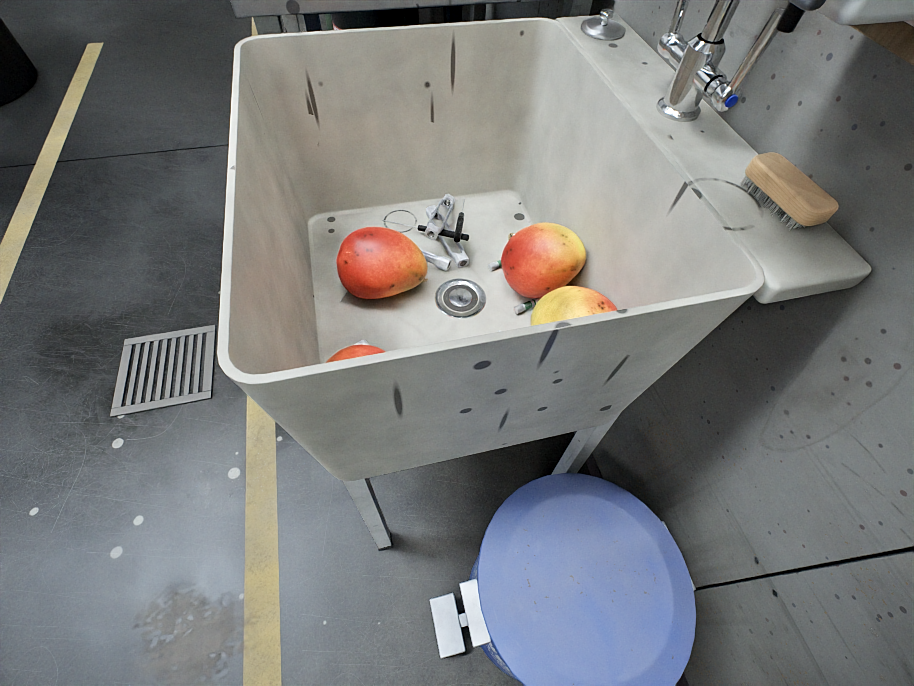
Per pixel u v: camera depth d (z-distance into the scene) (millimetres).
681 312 403
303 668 929
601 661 584
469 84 759
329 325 742
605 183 636
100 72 2194
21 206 1654
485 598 631
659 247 546
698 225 482
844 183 446
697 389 714
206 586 1004
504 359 400
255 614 978
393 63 706
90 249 1550
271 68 671
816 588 562
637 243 586
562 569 639
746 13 517
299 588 1008
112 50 2317
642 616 613
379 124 776
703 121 558
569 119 705
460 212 864
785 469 576
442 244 856
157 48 2347
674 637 607
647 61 641
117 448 1169
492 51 727
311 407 391
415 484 1146
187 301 1441
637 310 387
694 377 716
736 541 688
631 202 586
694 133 543
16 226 1597
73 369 1291
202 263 1533
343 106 738
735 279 445
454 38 699
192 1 2678
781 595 620
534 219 886
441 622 949
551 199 804
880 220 421
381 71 711
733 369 632
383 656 945
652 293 571
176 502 1100
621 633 601
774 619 640
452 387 426
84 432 1189
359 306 766
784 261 427
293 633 961
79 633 947
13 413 1211
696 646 845
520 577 635
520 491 716
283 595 1000
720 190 483
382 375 370
